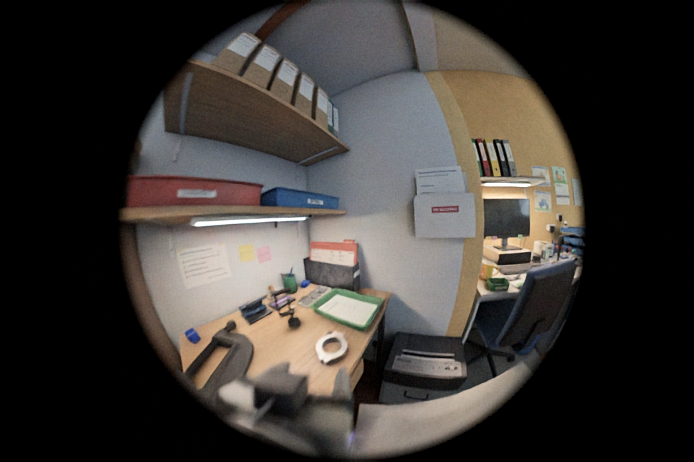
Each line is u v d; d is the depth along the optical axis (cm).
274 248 62.7
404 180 55.8
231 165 41.1
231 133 32.8
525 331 17.2
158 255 15.0
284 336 31.2
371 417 12.0
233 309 38.6
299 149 59.5
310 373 19.5
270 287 52.3
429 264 52.9
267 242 59.3
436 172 48.1
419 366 33.1
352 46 31.2
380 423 10.0
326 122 48.4
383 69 46.4
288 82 27.6
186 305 21.0
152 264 12.3
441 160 46.9
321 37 24.1
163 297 13.4
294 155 64.9
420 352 40.3
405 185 55.8
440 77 36.9
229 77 11.9
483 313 50.9
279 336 30.7
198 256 29.6
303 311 45.9
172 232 20.8
